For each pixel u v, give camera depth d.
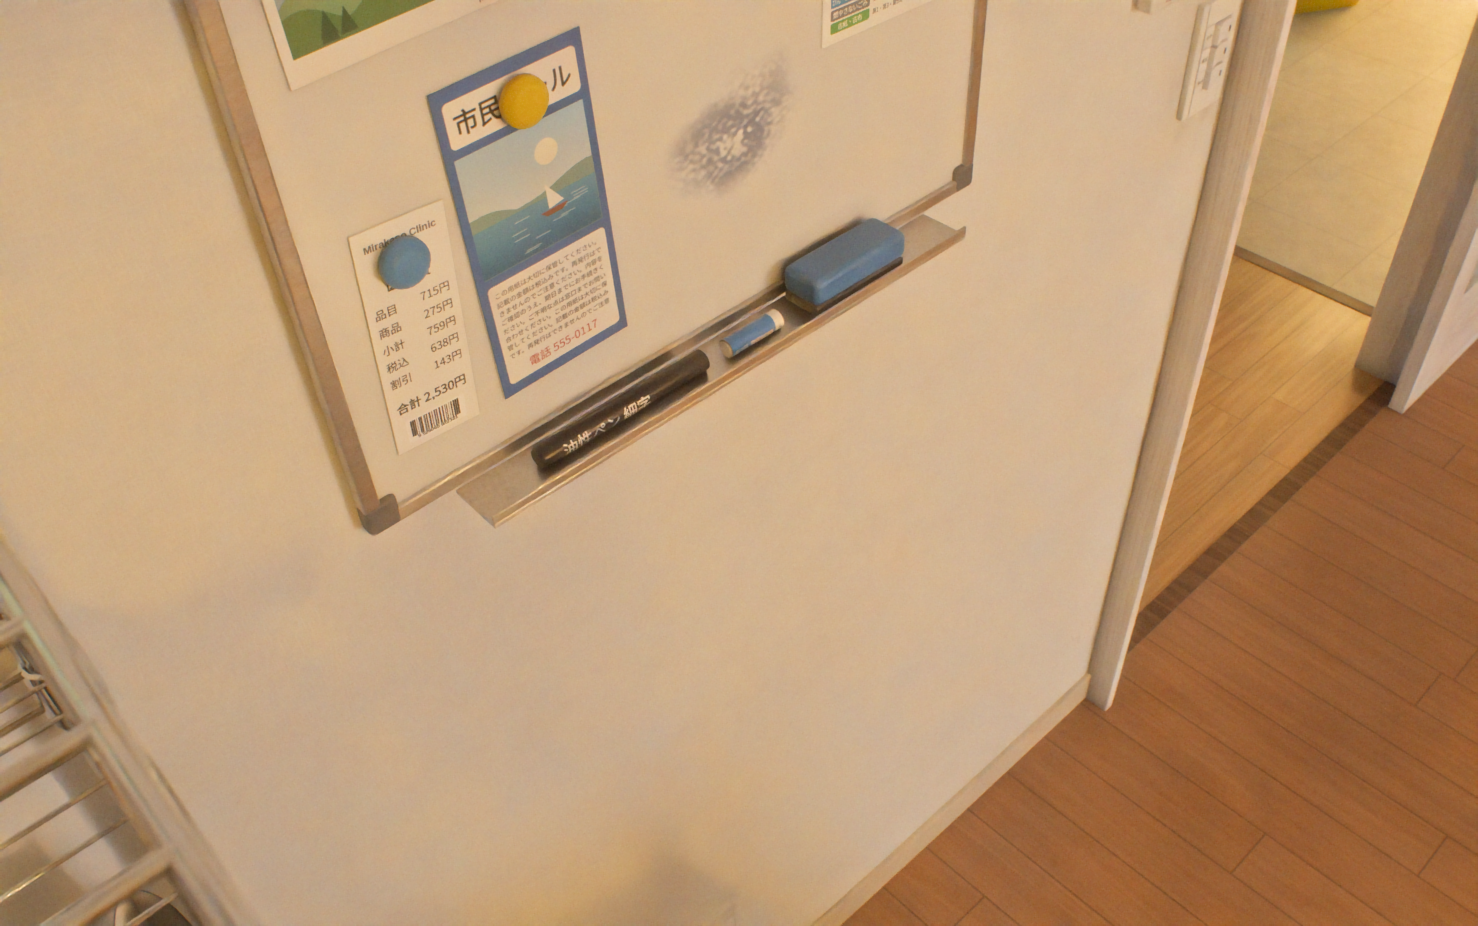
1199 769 1.897
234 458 0.690
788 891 1.569
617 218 0.784
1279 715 1.959
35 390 0.592
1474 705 1.950
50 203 0.554
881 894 1.778
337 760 0.872
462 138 0.674
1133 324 1.428
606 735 1.095
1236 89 1.284
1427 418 2.434
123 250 0.588
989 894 1.769
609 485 0.928
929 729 1.620
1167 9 1.136
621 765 1.138
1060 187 1.162
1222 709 1.974
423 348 0.728
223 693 0.769
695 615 1.097
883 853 1.740
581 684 1.030
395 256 0.670
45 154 0.542
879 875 1.751
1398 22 3.686
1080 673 1.947
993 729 1.795
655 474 0.959
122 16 0.535
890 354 1.103
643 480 0.952
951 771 1.762
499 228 0.722
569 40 0.690
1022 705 1.830
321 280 0.660
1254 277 2.792
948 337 1.157
